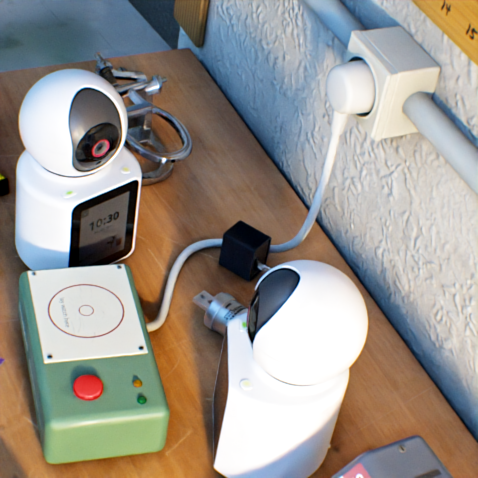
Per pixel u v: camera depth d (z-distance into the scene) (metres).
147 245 0.931
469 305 0.819
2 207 0.942
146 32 1.516
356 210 0.938
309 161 0.996
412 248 0.873
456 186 0.807
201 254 0.932
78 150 0.814
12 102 1.050
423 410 0.839
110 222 0.867
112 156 0.846
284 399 0.714
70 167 0.822
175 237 0.943
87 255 0.871
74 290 0.812
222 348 0.776
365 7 0.870
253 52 1.054
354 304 0.697
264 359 0.699
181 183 0.996
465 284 0.819
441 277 0.845
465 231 0.807
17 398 0.798
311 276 0.695
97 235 0.865
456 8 0.758
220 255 0.917
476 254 0.800
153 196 0.978
